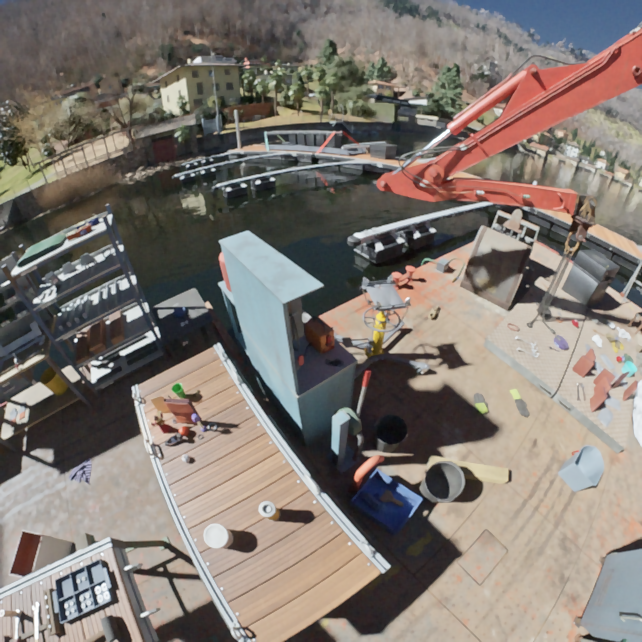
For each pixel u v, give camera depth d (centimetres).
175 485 127.8
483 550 137.4
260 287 122.8
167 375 186.7
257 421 162.7
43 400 198.1
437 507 168.0
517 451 192.2
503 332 283.7
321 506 125.0
